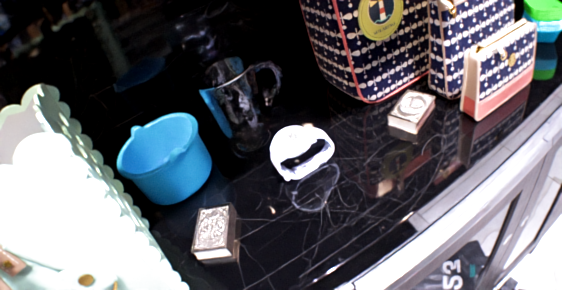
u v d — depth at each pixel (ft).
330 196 1.232
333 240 1.088
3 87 1.408
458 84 1.350
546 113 1.283
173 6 1.637
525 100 1.243
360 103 1.585
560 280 2.939
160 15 1.632
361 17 1.226
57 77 1.535
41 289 0.687
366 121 1.476
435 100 1.434
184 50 1.791
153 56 1.729
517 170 1.359
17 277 0.631
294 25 2.004
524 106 1.221
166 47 1.736
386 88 1.515
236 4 1.781
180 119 1.567
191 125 1.520
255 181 1.413
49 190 0.628
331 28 1.329
